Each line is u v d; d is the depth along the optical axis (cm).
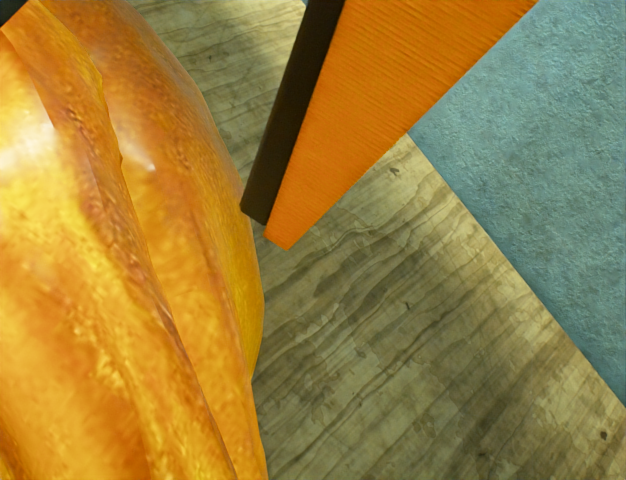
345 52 5.0
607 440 23.8
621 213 24.7
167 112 13.4
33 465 9.8
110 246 11.1
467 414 21.3
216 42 23.1
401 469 19.4
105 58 13.5
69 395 10.4
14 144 11.2
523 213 25.7
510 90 25.2
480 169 25.9
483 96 25.5
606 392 24.8
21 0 7.1
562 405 23.5
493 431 21.5
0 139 11.2
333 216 22.2
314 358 19.6
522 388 22.9
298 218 6.4
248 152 21.7
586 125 24.6
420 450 19.9
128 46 13.7
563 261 25.5
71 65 12.3
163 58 14.4
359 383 19.9
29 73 11.7
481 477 20.6
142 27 14.4
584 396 24.2
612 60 24.0
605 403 24.5
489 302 23.9
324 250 21.4
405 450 19.7
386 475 19.1
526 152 25.3
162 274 12.4
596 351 25.7
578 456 22.8
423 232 23.9
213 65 22.6
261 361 18.7
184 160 13.1
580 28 24.1
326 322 20.3
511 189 25.7
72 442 10.2
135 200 12.6
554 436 22.7
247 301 14.0
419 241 23.6
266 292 19.8
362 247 22.2
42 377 10.3
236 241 13.8
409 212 24.0
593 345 25.7
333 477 18.3
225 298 12.6
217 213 13.4
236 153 21.4
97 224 11.1
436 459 20.1
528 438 22.1
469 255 24.5
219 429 12.1
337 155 5.7
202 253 12.6
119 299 11.0
